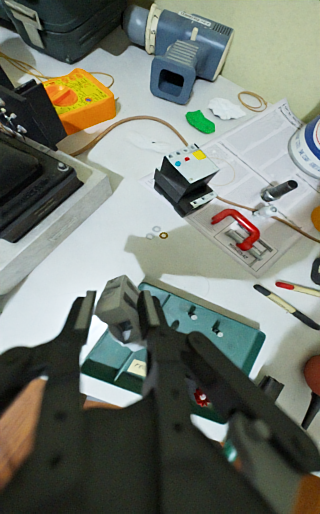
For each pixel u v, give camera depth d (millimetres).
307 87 315
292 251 278
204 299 235
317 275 262
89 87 236
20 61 258
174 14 264
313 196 311
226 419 69
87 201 195
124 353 202
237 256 258
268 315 247
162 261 236
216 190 276
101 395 192
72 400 50
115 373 196
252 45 294
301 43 271
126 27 277
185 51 255
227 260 254
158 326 90
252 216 275
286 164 316
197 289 237
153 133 277
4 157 121
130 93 286
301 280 270
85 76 238
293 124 342
